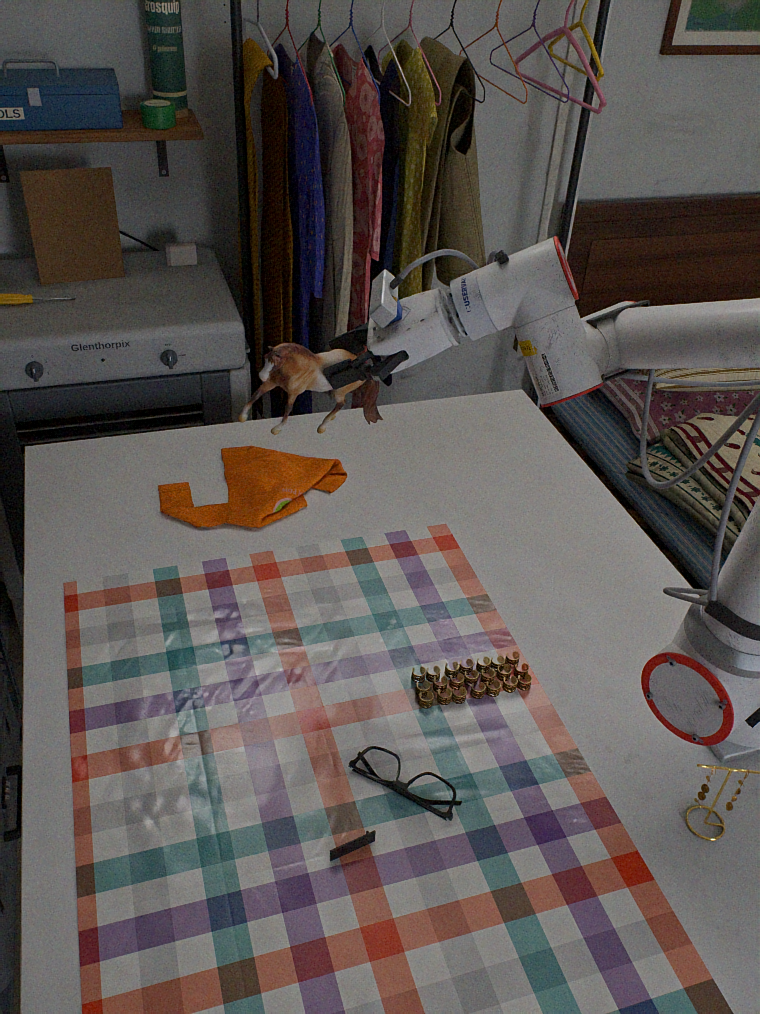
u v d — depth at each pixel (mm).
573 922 966
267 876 990
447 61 1826
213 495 1551
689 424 2212
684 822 1074
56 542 1429
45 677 1204
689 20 2213
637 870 1019
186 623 1297
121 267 1962
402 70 1833
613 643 1311
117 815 1041
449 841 1036
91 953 913
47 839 1014
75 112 1804
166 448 1660
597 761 1139
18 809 1701
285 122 1749
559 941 948
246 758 1114
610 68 2237
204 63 1964
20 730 2128
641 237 2500
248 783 1085
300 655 1258
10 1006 1535
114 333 1768
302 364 1113
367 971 913
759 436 2186
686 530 2152
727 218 2546
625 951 943
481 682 1215
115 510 1503
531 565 1443
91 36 1872
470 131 1929
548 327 1049
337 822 1049
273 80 1808
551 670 1261
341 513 1528
